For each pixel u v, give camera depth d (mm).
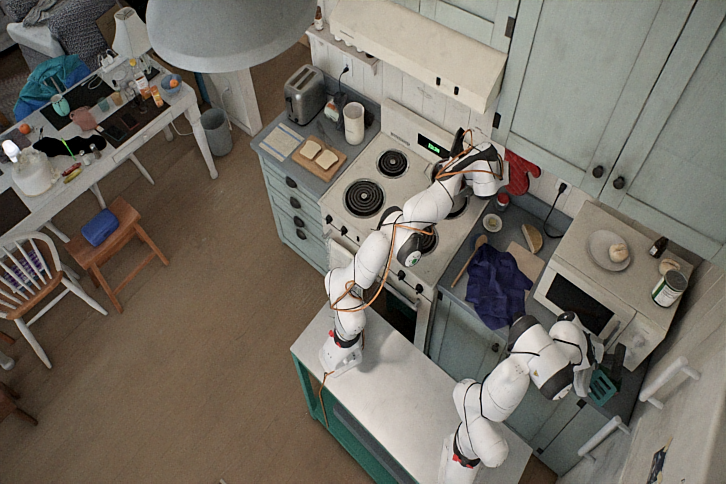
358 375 1943
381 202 2321
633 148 1379
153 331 3000
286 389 2756
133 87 3134
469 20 1518
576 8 1275
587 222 1839
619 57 1270
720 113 1178
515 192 2067
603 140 1431
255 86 4348
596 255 1744
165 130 3895
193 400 2742
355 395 1898
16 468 2574
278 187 2763
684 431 1070
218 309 3069
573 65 1371
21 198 2642
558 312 1891
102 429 2672
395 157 2498
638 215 1493
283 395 2737
